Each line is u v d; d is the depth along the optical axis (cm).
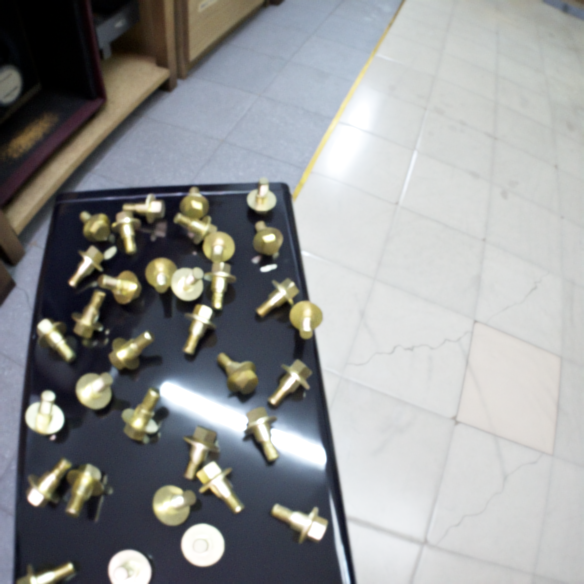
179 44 93.9
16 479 34.6
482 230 88.6
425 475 61.8
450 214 89.6
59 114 77.3
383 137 99.7
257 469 38.1
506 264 84.7
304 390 42.4
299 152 93.1
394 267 80.4
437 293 78.7
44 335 38.6
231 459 38.3
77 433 37.4
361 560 54.7
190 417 39.7
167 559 33.1
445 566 55.0
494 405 68.8
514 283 82.5
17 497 33.6
